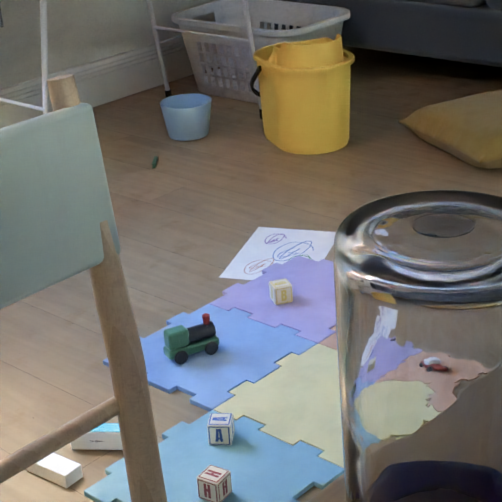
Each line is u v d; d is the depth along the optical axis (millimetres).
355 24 3879
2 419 2017
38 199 856
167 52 4052
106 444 1896
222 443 1875
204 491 1733
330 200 2906
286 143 3266
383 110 3604
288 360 2128
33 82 3636
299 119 3205
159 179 3135
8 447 1932
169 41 4047
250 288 2428
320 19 3857
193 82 4067
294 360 2127
